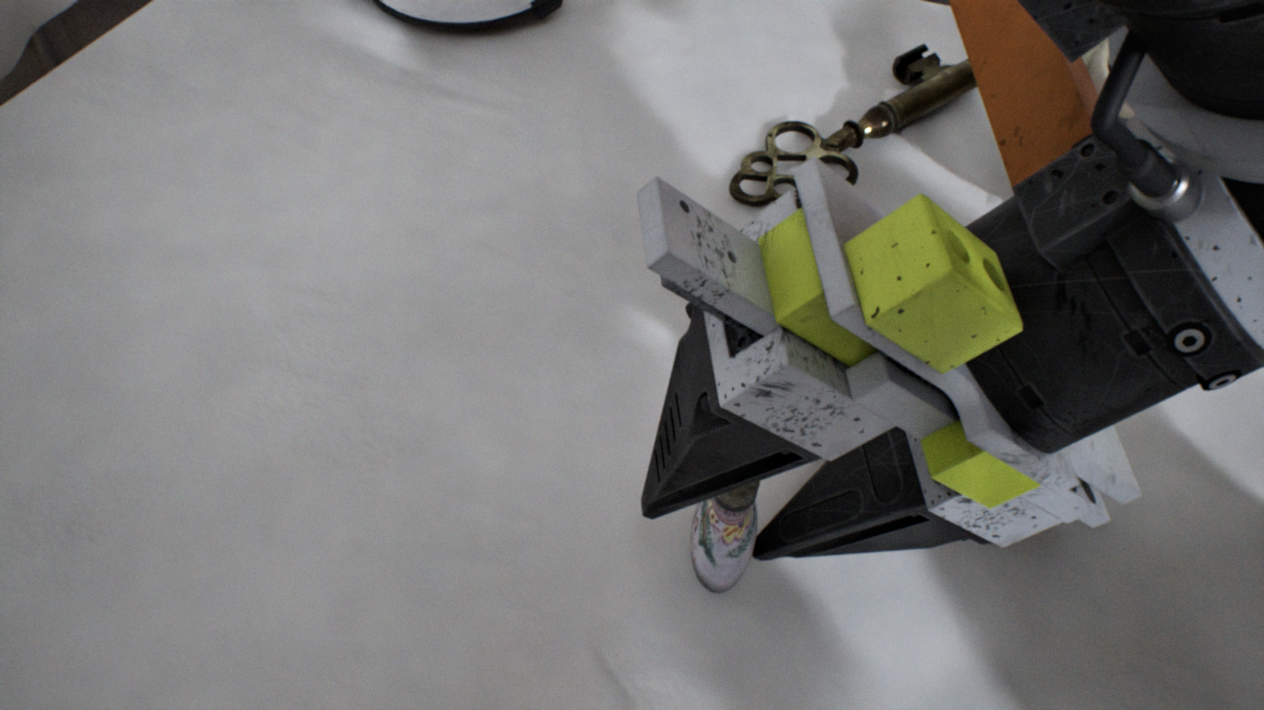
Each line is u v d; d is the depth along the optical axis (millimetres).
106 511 338
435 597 326
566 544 337
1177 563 342
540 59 472
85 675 308
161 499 341
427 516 341
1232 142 180
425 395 368
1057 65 252
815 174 231
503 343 382
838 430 250
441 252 405
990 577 337
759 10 499
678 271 213
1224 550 346
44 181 418
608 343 384
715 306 224
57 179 419
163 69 459
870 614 328
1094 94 264
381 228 411
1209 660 324
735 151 444
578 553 336
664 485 280
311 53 469
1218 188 208
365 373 372
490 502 345
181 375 369
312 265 399
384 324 385
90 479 344
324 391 367
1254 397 381
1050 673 319
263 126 441
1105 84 180
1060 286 227
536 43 479
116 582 324
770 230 239
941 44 490
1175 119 189
